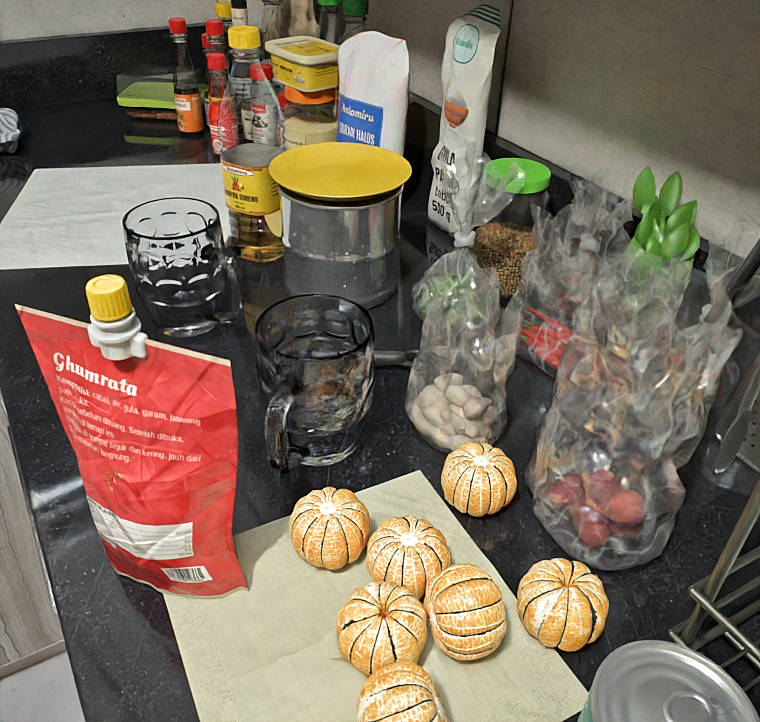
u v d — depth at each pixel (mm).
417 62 1020
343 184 749
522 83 846
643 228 673
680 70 660
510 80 863
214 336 738
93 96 1340
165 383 394
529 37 815
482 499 525
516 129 879
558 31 775
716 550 531
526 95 846
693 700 328
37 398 652
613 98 736
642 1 674
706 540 538
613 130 748
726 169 649
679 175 674
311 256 741
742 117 621
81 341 404
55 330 407
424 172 1046
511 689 440
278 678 441
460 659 436
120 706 426
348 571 506
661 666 341
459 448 556
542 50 803
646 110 706
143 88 1299
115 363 403
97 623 470
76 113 1290
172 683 438
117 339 375
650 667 340
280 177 739
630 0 685
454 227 915
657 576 511
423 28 984
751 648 355
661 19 662
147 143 1178
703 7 623
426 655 456
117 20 1313
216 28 1102
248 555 516
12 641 1177
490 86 813
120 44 1316
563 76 787
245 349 721
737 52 609
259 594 490
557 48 783
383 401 660
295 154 782
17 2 1221
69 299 788
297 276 770
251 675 440
